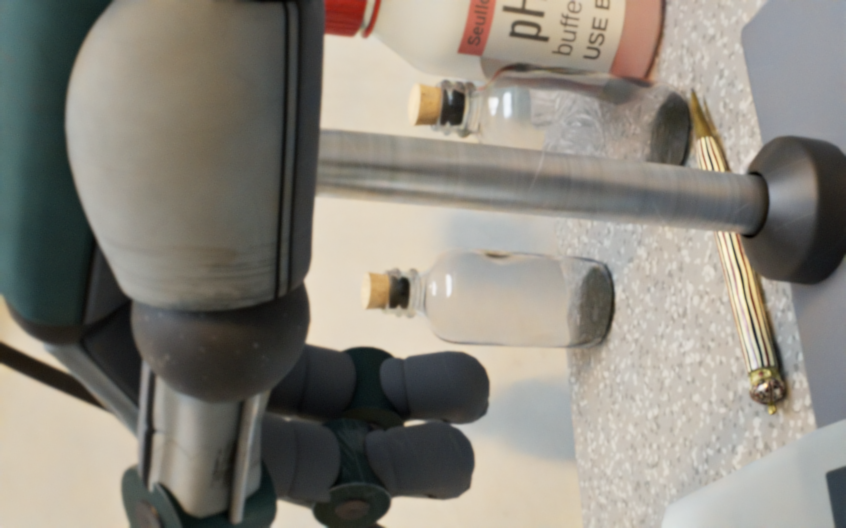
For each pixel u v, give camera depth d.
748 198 0.284
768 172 0.289
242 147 0.112
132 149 0.108
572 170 0.262
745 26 0.341
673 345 0.413
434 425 0.193
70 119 0.109
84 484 0.432
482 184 0.252
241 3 0.106
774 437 0.349
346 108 0.555
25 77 0.107
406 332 0.527
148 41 0.103
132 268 0.117
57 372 0.180
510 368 0.545
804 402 0.336
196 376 0.123
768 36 0.328
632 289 0.447
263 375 0.127
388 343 0.521
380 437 0.189
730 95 0.386
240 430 0.135
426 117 0.376
